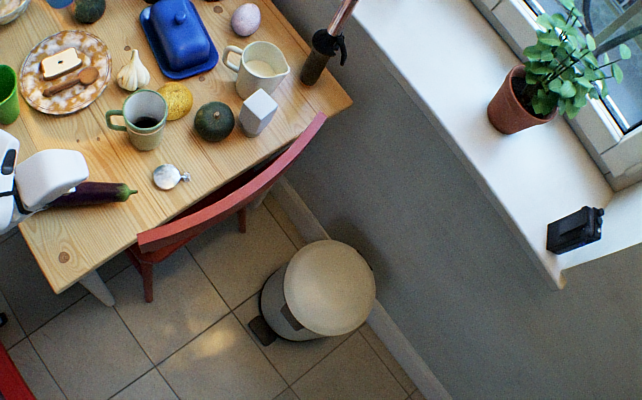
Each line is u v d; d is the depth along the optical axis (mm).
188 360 1440
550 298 901
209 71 940
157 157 855
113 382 1347
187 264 1535
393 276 1367
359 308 1258
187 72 912
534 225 854
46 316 1344
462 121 877
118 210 805
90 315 1391
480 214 947
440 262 1147
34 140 793
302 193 1539
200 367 1444
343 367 1574
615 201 915
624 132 877
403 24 913
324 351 1574
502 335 1097
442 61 912
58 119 819
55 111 805
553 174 910
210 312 1508
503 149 887
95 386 1325
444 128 865
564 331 912
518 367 1109
